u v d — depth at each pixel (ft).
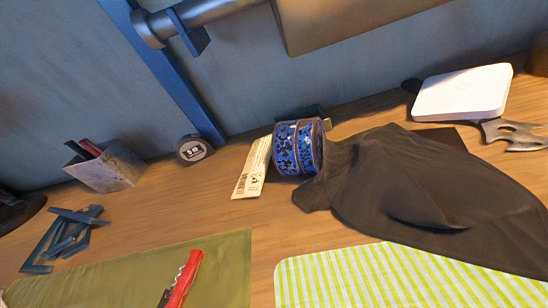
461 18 1.383
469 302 0.639
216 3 0.881
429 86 1.294
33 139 1.797
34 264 1.320
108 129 1.765
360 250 0.816
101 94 1.576
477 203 0.776
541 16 1.402
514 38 1.478
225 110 1.695
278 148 1.022
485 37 1.463
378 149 0.950
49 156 1.914
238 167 1.447
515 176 0.877
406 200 0.812
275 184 1.216
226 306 0.816
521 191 0.769
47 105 1.616
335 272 0.786
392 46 1.459
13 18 1.279
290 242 0.926
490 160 0.958
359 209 0.875
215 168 1.520
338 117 1.552
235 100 1.644
